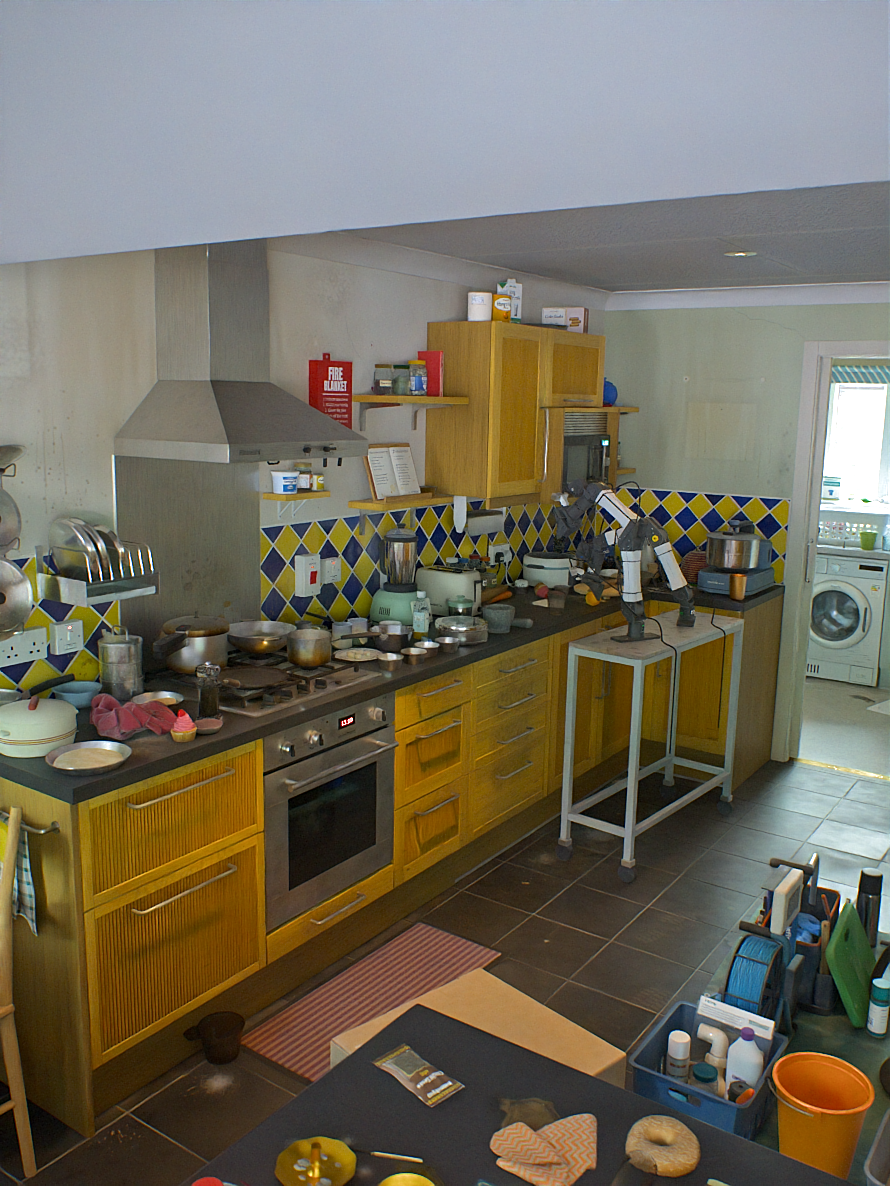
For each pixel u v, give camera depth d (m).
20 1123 2.346
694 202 2.940
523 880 3.938
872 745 5.589
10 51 0.722
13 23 0.666
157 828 2.578
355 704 3.155
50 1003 2.519
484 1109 1.307
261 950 2.953
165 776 2.577
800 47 0.682
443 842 3.698
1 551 2.744
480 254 4.107
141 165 1.084
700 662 4.859
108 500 3.065
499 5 0.623
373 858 3.350
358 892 3.298
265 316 3.176
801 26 0.644
